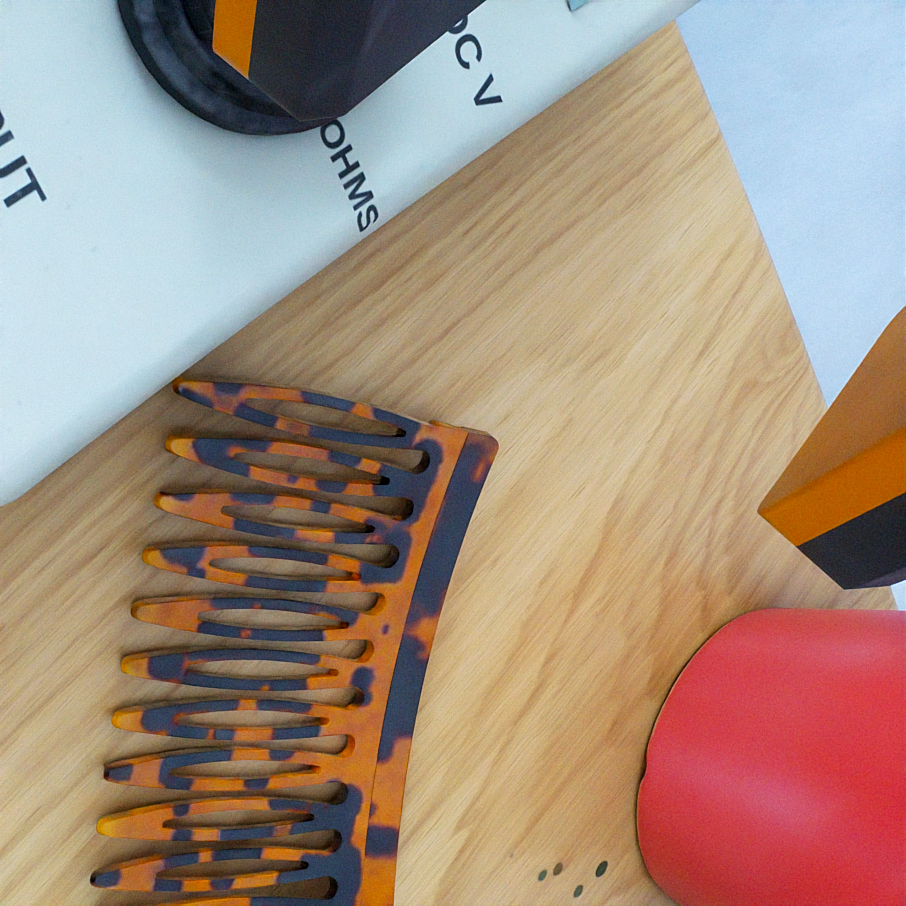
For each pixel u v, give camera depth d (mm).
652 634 296
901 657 265
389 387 236
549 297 259
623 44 220
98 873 204
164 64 161
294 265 184
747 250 298
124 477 205
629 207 270
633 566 288
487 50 200
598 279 267
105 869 206
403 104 191
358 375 232
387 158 191
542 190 253
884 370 76
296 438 225
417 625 242
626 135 266
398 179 193
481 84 200
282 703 228
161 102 166
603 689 288
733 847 271
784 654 287
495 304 250
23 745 199
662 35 269
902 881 234
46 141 157
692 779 284
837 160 826
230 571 216
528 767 276
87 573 203
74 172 160
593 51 215
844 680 268
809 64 950
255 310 183
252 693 227
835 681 270
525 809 277
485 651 262
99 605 205
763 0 1081
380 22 72
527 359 257
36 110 155
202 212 173
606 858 298
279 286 183
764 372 308
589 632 282
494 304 250
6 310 157
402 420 227
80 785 207
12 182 155
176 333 173
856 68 913
